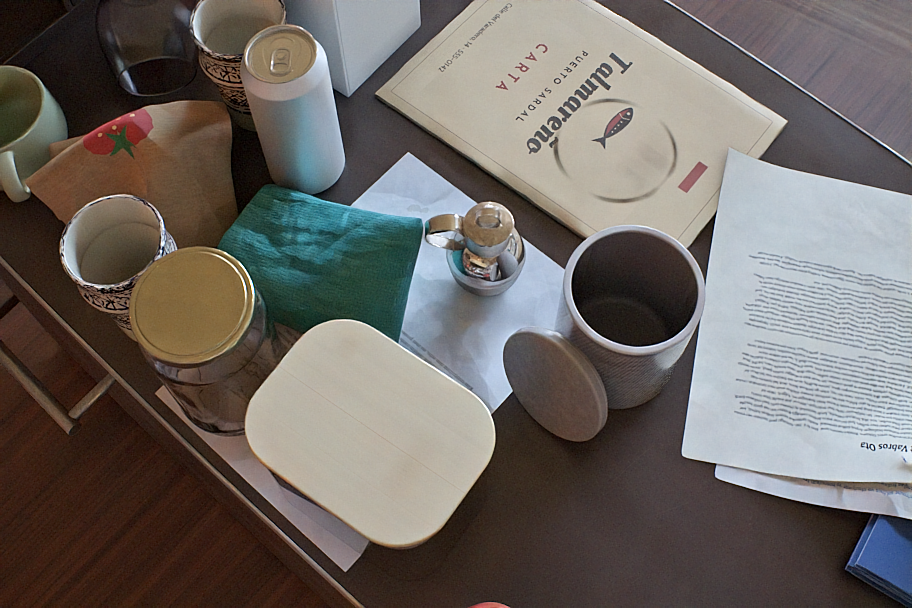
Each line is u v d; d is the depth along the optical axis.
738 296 0.852
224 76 0.837
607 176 0.894
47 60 0.958
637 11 0.980
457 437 0.667
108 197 0.755
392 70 0.949
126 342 0.835
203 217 0.849
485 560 0.763
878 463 0.775
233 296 0.682
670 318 0.814
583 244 0.742
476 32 0.960
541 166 0.898
